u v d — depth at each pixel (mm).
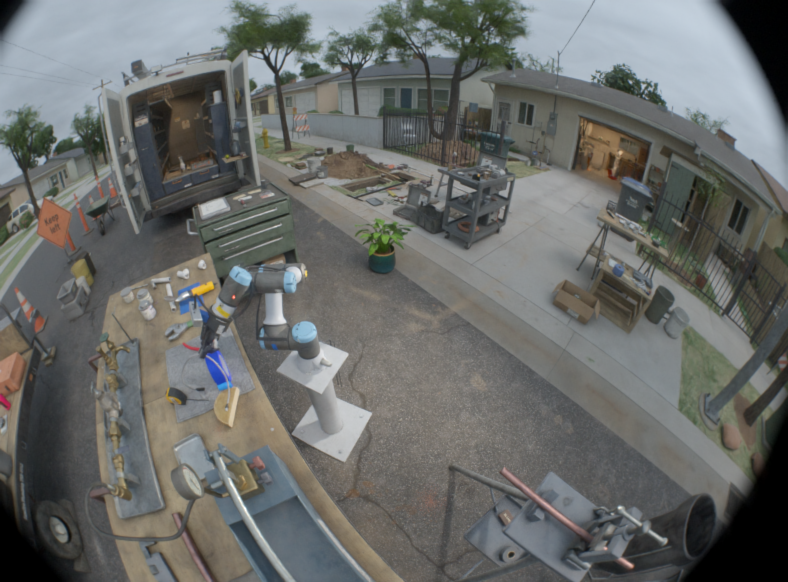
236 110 3251
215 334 663
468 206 2957
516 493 608
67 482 586
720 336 1409
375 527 972
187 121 5446
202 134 5406
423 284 2603
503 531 405
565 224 3809
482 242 3229
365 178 5184
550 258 2957
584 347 1835
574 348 1849
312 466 1263
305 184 4901
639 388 1371
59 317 1911
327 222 3674
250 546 343
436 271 2775
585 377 1611
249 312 2278
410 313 2291
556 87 6409
